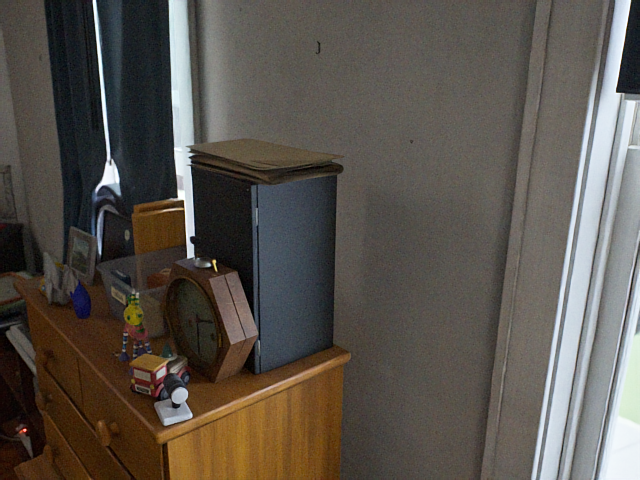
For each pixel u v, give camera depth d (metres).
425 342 1.195
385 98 1.154
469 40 0.986
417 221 1.150
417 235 1.157
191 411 0.938
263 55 1.430
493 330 1.060
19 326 2.175
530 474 1.034
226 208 1.016
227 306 0.966
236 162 0.968
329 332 1.139
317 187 1.028
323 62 1.271
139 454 1.008
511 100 0.948
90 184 2.256
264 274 1.000
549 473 1.067
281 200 0.985
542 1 0.852
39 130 2.979
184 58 1.688
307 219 1.032
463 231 1.070
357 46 1.185
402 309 1.228
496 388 1.046
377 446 1.376
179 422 0.909
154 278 1.252
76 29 2.142
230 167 0.988
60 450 1.481
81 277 1.464
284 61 1.372
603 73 0.832
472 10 0.971
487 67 0.970
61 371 1.320
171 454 0.933
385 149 1.179
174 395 0.893
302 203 1.015
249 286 1.001
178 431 0.904
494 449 1.079
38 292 1.402
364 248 1.282
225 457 1.013
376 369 1.327
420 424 1.251
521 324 0.991
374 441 1.381
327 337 1.139
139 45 1.758
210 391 0.996
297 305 1.067
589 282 0.978
